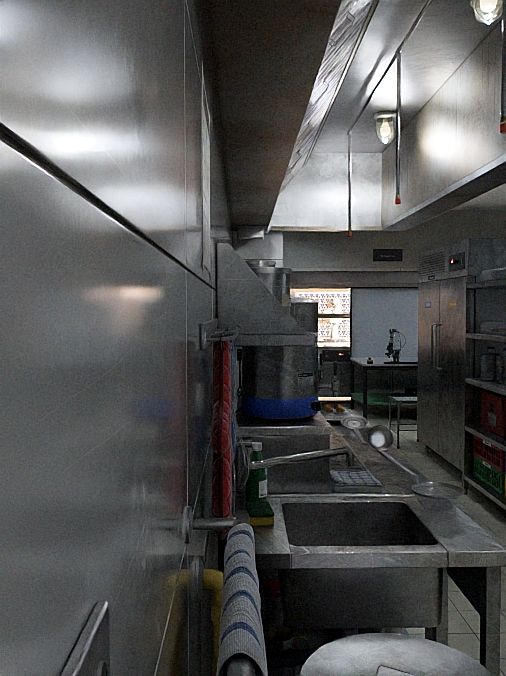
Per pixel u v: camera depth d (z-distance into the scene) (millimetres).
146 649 384
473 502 4544
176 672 557
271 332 1464
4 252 155
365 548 1511
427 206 3178
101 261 263
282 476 1960
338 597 1524
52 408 194
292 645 2042
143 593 372
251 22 1134
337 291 12480
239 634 420
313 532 1881
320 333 11695
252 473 1821
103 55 268
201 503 906
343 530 1883
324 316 9258
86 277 237
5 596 155
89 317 242
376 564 1488
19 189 166
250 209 3262
